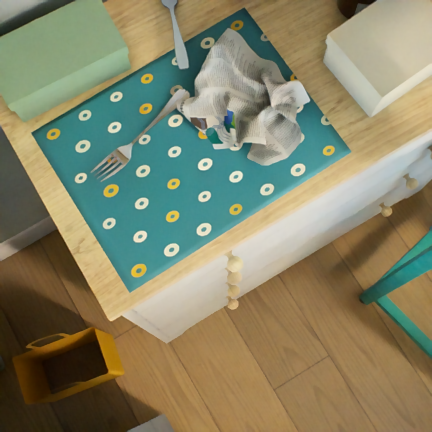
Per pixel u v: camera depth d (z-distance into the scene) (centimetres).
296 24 106.9
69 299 186.8
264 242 120.5
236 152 101.6
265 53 105.7
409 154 122.3
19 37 98.7
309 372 180.9
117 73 104.5
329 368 181.1
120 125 103.1
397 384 179.8
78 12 99.6
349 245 189.4
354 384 179.9
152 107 103.7
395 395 179.1
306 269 187.9
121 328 184.6
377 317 184.3
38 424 178.7
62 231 99.1
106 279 97.2
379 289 161.7
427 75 102.8
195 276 112.2
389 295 185.7
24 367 165.4
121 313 96.7
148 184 100.6
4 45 98.4
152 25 107.3
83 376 181.6
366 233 190.2
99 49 98.0
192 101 100.4
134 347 183.3
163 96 104.1
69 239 98.7
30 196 165.0
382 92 94.5
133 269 97.4
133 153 101.9
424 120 102.5
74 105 104.0
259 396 179.5
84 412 179.2
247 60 103.7
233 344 183.1
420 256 124.5
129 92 104.4
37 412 179.4
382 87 94.7
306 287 186.6
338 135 102.1
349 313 184.6
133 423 178.3
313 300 185.7
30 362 172.5
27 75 97.1
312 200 100.6
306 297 185.9
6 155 139.8
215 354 182.5
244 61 103.1
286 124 101.5
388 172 127.8
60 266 189.2
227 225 98.9
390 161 117.5
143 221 99.2
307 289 186.5
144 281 97.0
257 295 186.3
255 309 185.3
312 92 103.9
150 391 180.3
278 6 107.8
